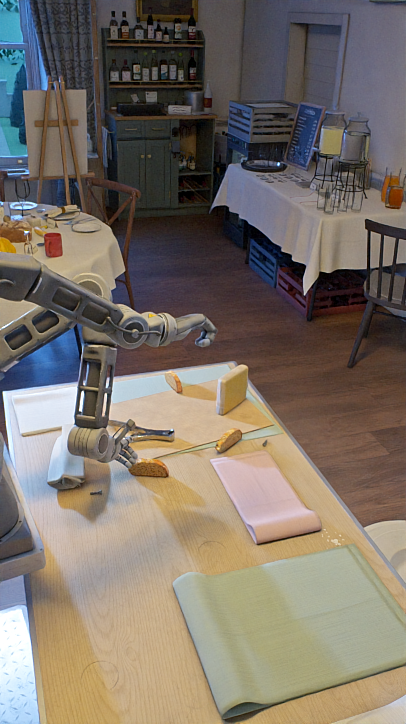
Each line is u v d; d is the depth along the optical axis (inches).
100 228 134.55
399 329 167.34
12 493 50.34
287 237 163.69
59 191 250.94
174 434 69.87
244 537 57.50
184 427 72.08
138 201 244.42
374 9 168.63
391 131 168.33
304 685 44.74
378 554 56.13
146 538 57.05
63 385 79.64
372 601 51.38
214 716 42.83
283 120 202.88
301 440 122.53
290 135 198.68
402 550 71.18
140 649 47.14
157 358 149.66
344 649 47.39
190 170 250.73
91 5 211.85
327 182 179.97
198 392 78.77
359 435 124.54
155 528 58.18
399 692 44.73
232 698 42.69
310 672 45.64
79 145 181.06
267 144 203.32
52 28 222.48
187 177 266.74
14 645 73.28
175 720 42.51
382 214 153.04
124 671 45.54
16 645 73.28
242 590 51.92
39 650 46.83
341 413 131.24
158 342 49.61
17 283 41.70
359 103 180.64
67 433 67.00
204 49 240.19
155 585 52.42
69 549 55.63
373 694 44.54
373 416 130.60
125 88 243.63
